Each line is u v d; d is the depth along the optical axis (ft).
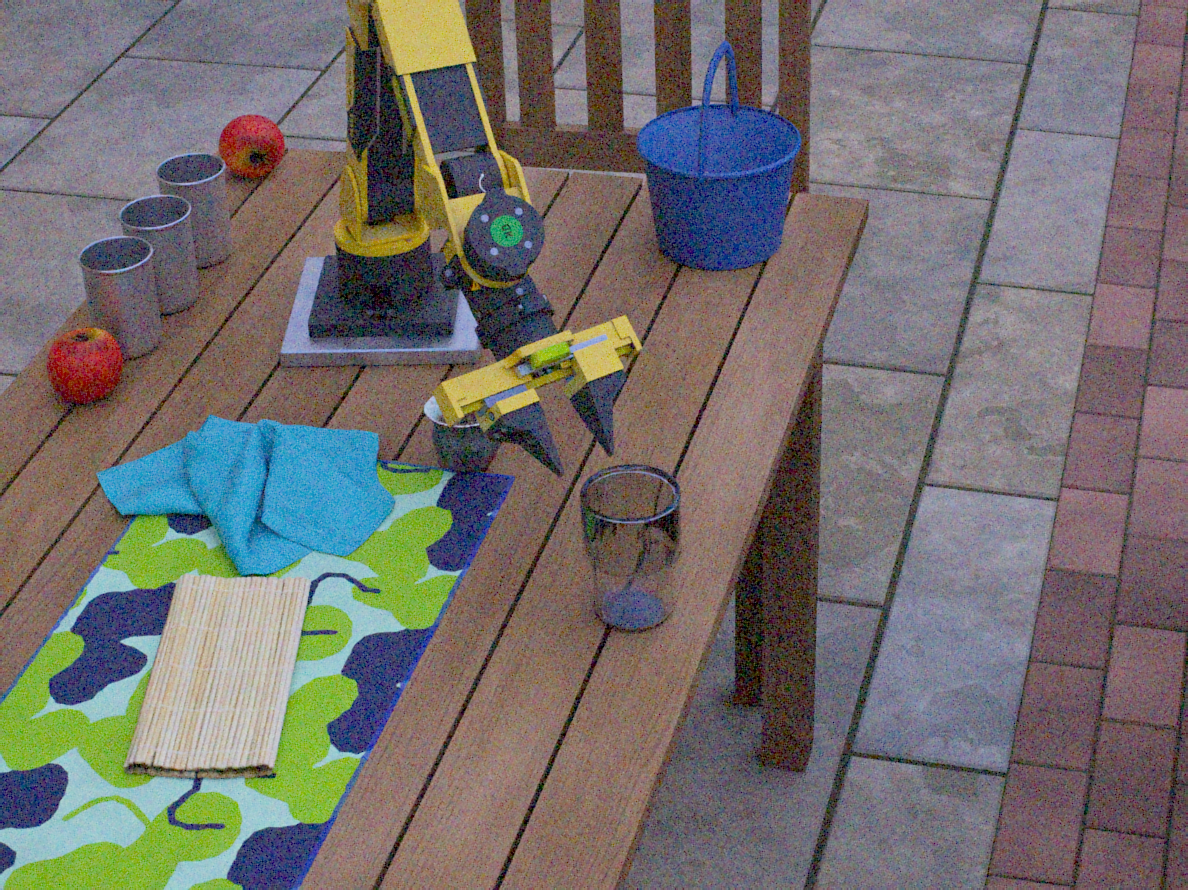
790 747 9.360
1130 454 11.253
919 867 8.917
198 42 15.948
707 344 7.532
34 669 6.229
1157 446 11.306
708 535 6.646
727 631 10.214
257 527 6.729
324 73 15.430
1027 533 10.741
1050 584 10.407
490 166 6.357
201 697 6.073
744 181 7.707
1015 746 9.494
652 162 7.768
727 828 9.154
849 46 15.477
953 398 11.741
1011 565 10.538
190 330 7.735
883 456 11.325
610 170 10.055
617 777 5.793
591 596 6.426
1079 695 9.747
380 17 6.463
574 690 6.086
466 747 5.910
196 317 7.806
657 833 9.146
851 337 12.274
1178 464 11.168
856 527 10.837
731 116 8.121
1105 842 8.980
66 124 14.913
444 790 5.775
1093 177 13.744
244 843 5.629
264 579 6.473
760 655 9.628
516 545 6.640
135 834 5.666
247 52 15.758
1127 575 10.433
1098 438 11.382
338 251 7.549
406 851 5.593
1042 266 12.851
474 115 6.432
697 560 6.548
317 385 7.409
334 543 6.656
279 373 7.480
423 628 6.327
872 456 11.329
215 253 8.068
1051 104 14.619
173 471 6.993
